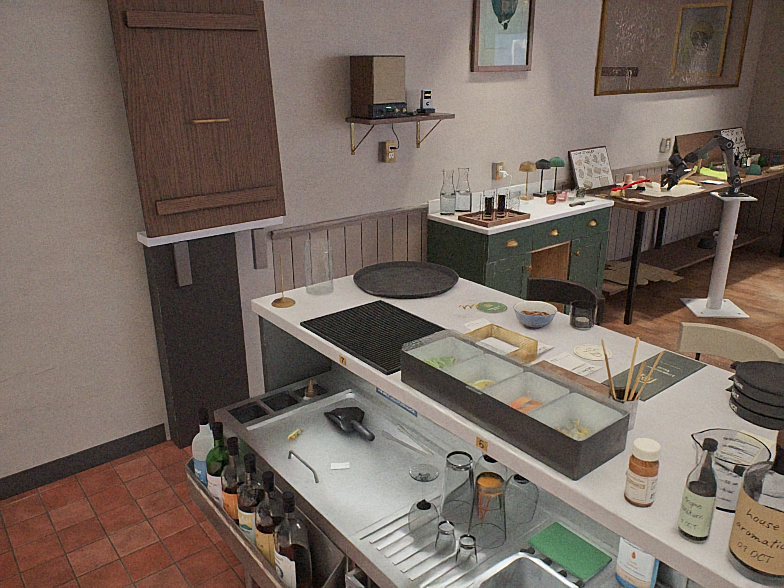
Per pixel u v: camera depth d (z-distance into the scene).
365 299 2.000
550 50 4.184
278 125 3.111
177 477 2.902
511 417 1.215
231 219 2.904
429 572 1.349
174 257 2.823
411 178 3.729
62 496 2.778
